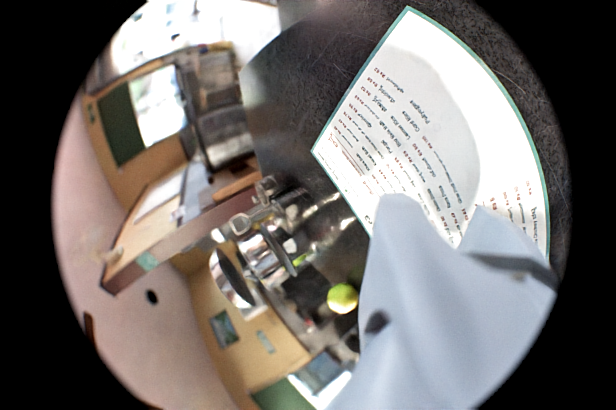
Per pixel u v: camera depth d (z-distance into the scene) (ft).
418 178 0.362
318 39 0.320
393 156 0.396
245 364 4.758
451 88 0.172
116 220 3.501
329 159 0.624
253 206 3.301
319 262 1.397
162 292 5.082
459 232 0.305
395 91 0.283
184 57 3.565
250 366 4.702
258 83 0.724
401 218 0.177
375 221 0.198
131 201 4.779
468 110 0.168
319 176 0.746
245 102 0.995
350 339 5.889
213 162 3.377
